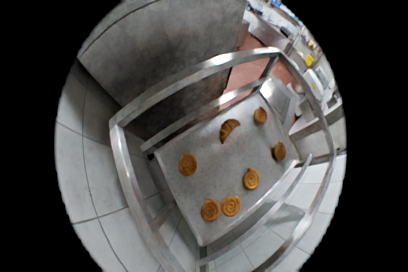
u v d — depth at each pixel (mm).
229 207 350
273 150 419
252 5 1905
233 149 420
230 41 436
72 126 129
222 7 243
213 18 285
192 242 517
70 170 98
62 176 69
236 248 488
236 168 403
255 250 383
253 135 433
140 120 568
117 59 230
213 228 352
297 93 1702
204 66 205
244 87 360
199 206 372
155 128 742
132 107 183
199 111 335
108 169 240
